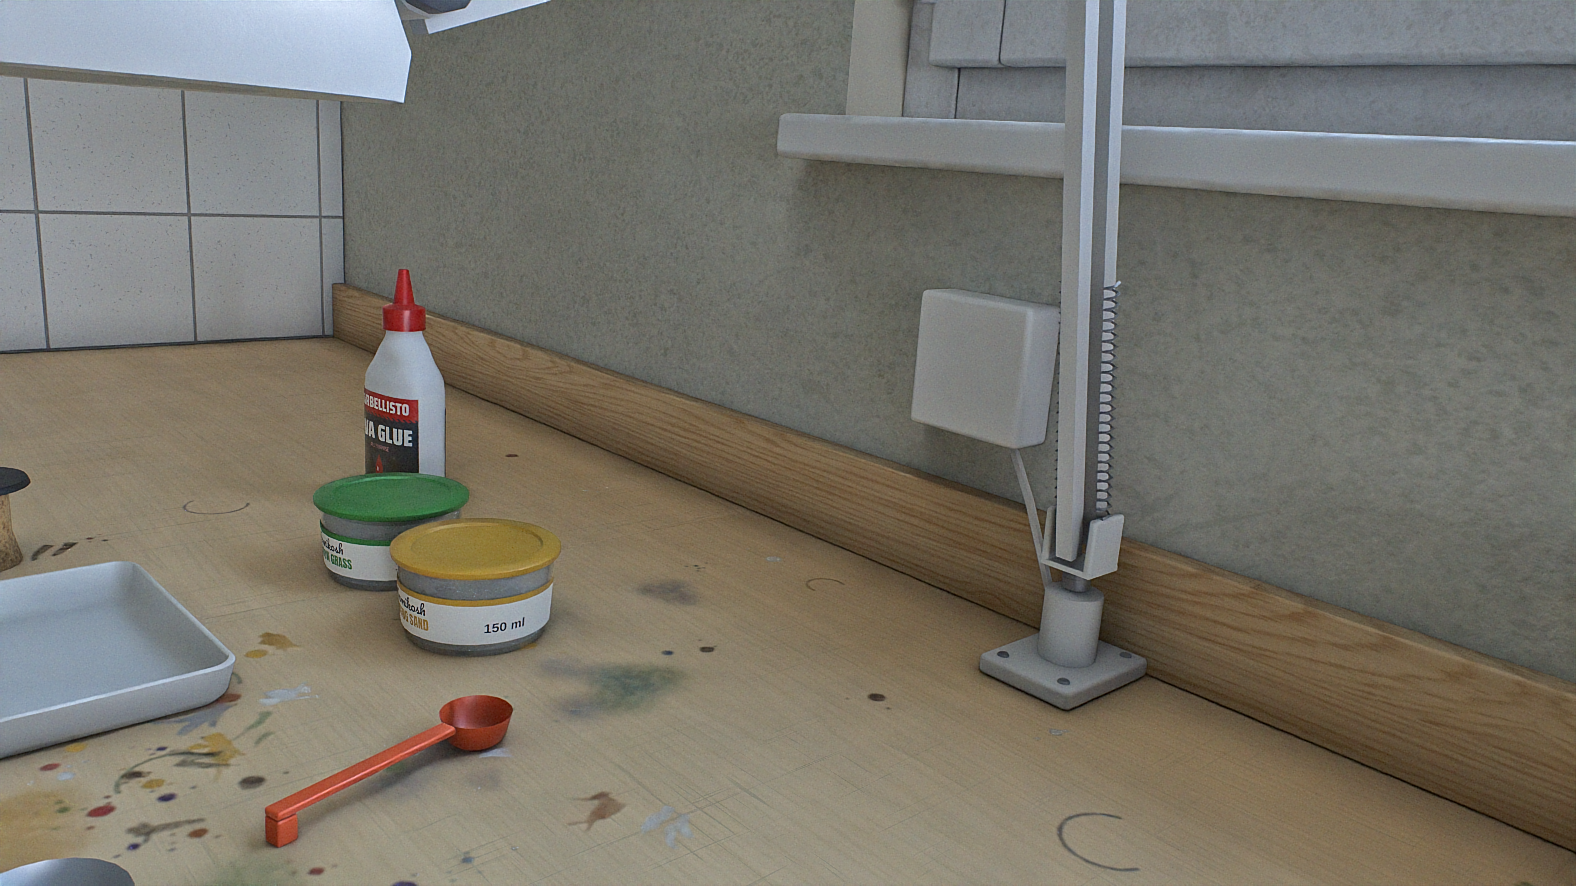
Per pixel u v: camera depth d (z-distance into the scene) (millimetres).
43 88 1238
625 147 1010
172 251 1357
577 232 1082
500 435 1078
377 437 828
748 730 564
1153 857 483
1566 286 504
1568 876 492
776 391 898
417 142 1305
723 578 760
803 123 786
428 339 1295
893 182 785
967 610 736
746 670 629
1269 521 615
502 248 1189
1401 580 569
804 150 789
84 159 1277
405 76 280
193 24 208
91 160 1282
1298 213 586
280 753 513
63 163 1265
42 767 489
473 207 1225
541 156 1114
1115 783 540
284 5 224
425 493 730
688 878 447
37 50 192
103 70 200
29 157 1244
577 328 1100
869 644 674
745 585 751
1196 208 626
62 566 702
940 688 624
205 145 1354
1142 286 655
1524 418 522
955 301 713
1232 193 611
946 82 811
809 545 837
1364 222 563
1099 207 571
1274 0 616
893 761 545
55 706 496
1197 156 581
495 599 613
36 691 546
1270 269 600
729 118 903
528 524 682
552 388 1108
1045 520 699
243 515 813
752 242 899
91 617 628
